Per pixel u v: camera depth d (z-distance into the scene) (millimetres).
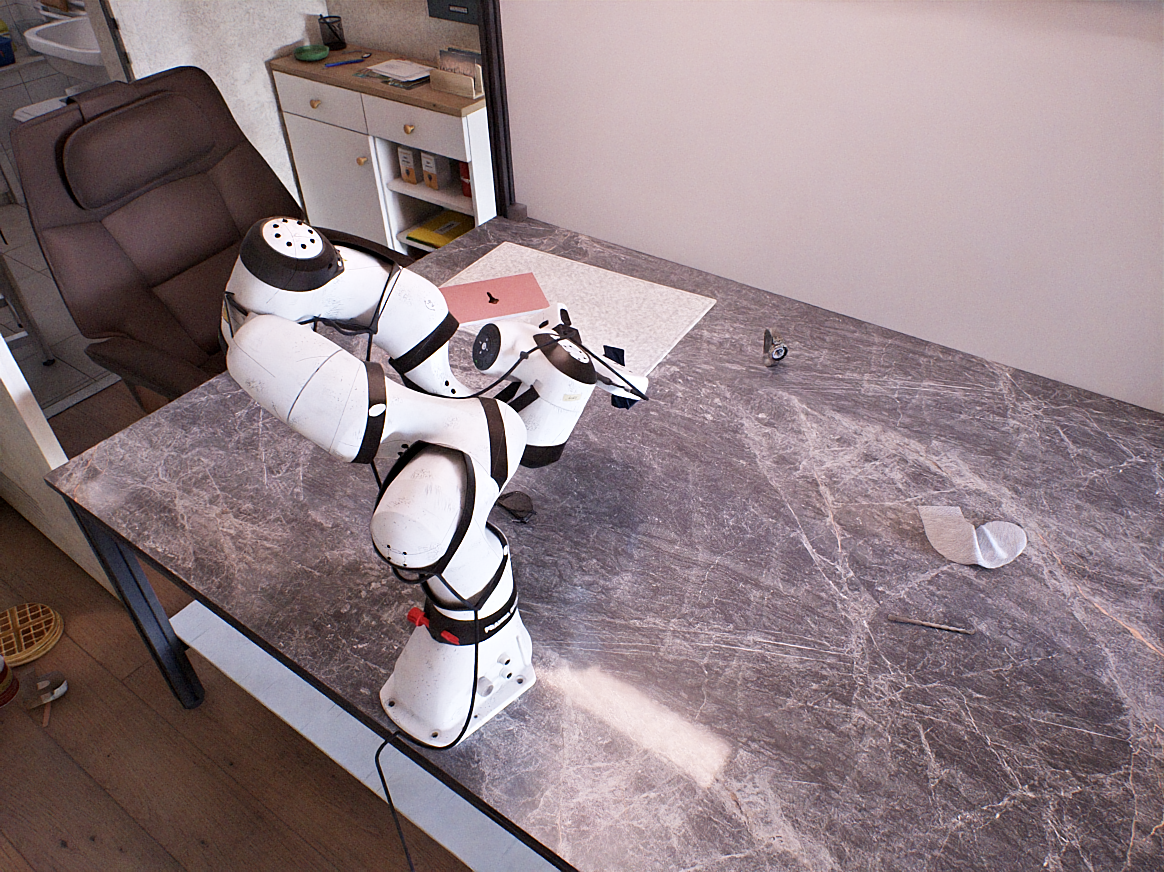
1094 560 1343
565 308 1352
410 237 3136
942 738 1116
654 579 1334
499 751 1116
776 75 1711
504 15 2021
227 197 2462
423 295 1134
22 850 1746
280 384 967
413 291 1128
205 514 1467
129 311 2217
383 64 2887
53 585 2290
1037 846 1007
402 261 2501
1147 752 1095
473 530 975
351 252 1128
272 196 2556
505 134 2195
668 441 1588
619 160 2046
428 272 2101
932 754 1099
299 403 968
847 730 1128
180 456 1587
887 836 1020
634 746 1117
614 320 1905
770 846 1014
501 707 1161
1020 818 1033
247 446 1605
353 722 1688
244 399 1718
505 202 2288
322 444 992
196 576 1360
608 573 1345
